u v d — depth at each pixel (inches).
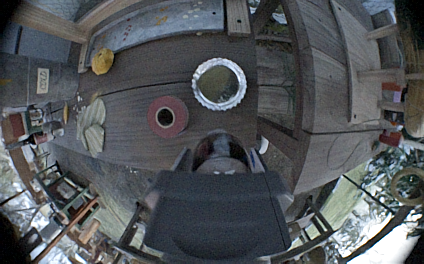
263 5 9.95
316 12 3.55
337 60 4.59
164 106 8.28
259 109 29.66
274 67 27.02
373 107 4.63
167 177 3.15
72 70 6.40
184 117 8.48
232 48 8.22
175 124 8.59
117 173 44.19
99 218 64.82
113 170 43.90
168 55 8.31
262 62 26.82
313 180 6.63
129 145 10.09
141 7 6.56
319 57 4.61
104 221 64.71
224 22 7.59
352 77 4.25
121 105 9.18
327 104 5.30
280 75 27.47
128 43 7.60
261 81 28.02
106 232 78.04
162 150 10.15
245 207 2.32
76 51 6.82
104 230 76.62
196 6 6.93
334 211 59.89
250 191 2.66
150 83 8.82
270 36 21.17
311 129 5.83
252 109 9.35
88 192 52.51
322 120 5.54
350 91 4.77
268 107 29.52
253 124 9.63
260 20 14.19
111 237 82.27
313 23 3.94
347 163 6.54
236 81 8.83
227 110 9.38
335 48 4.24
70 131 9.83
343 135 5.80
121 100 9.07
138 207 46.20
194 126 9.66
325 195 43.43
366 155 6.62
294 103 29.14
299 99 8.74
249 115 9.46
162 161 10.41
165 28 7.49
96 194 49.47
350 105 5.00
